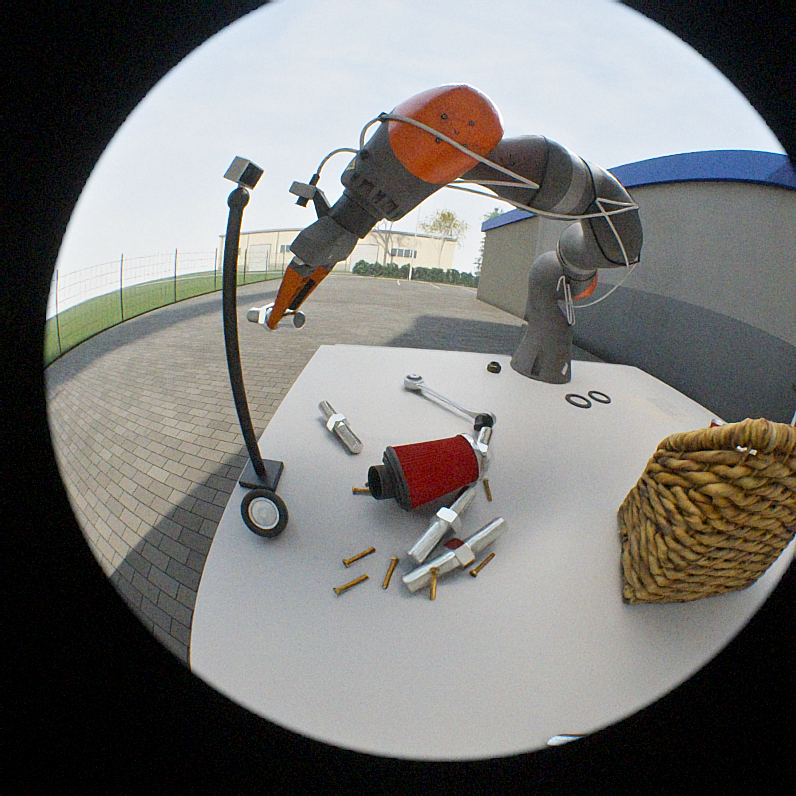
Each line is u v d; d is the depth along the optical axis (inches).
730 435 4.52
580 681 2.58
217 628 2.45
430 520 10.96
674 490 7.09
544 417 23.83
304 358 102.56
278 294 9.77
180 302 198.20
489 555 9.75
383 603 6.88
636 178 117.16
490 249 419.25
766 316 47.18
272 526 8.23
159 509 19.93
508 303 349.07
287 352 105.79
